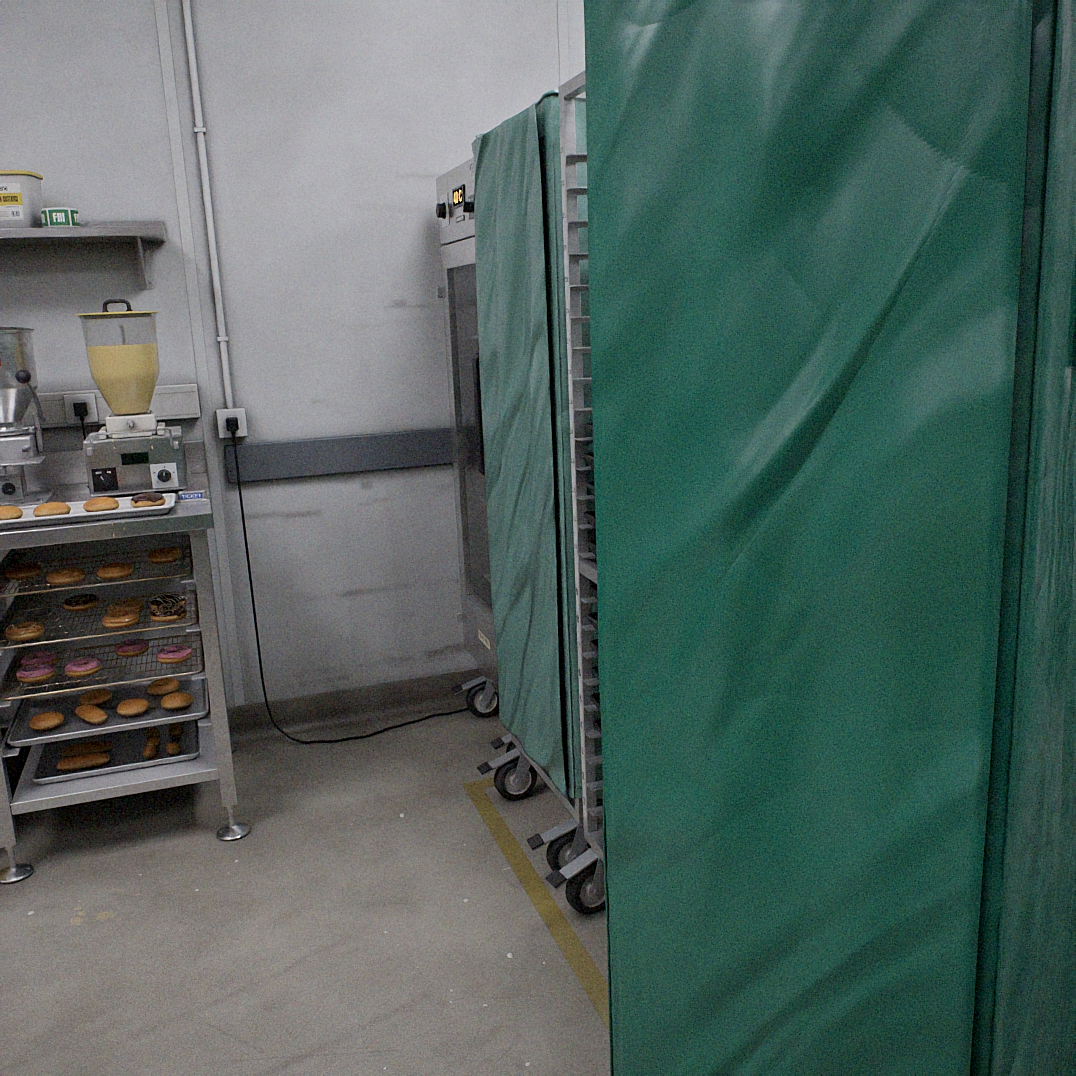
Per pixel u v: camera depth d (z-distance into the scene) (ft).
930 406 2.967
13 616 9.120
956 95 2.751
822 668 3.421
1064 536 3.191
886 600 3.175
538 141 6.899
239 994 6.878
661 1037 4.238
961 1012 3.282
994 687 3.012
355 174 10.313
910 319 2.959
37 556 10.062
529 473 7.829
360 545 11.090
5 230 8.710
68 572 8.523
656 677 3.921
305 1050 6.327
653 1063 4.299
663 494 3.738
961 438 2.930
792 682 3.506
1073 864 3.781
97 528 7.947
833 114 3.025
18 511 8.063
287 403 10.544
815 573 3.374
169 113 9.658
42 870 8.558
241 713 11.011
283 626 10.994
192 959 7.277
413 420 11.005
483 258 8.203
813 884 3.592
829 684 3.409
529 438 7.725
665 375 3.631
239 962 7.221
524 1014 6.566
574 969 6.986
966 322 2.857
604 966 7.008
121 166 9.622
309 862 8.505
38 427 9.036
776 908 3.734
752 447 3.386
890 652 3.200
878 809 3.334
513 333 7.719
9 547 7.771
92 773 8.760
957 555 3.004
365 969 7.085
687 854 3.941
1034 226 2.748
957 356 2.891
